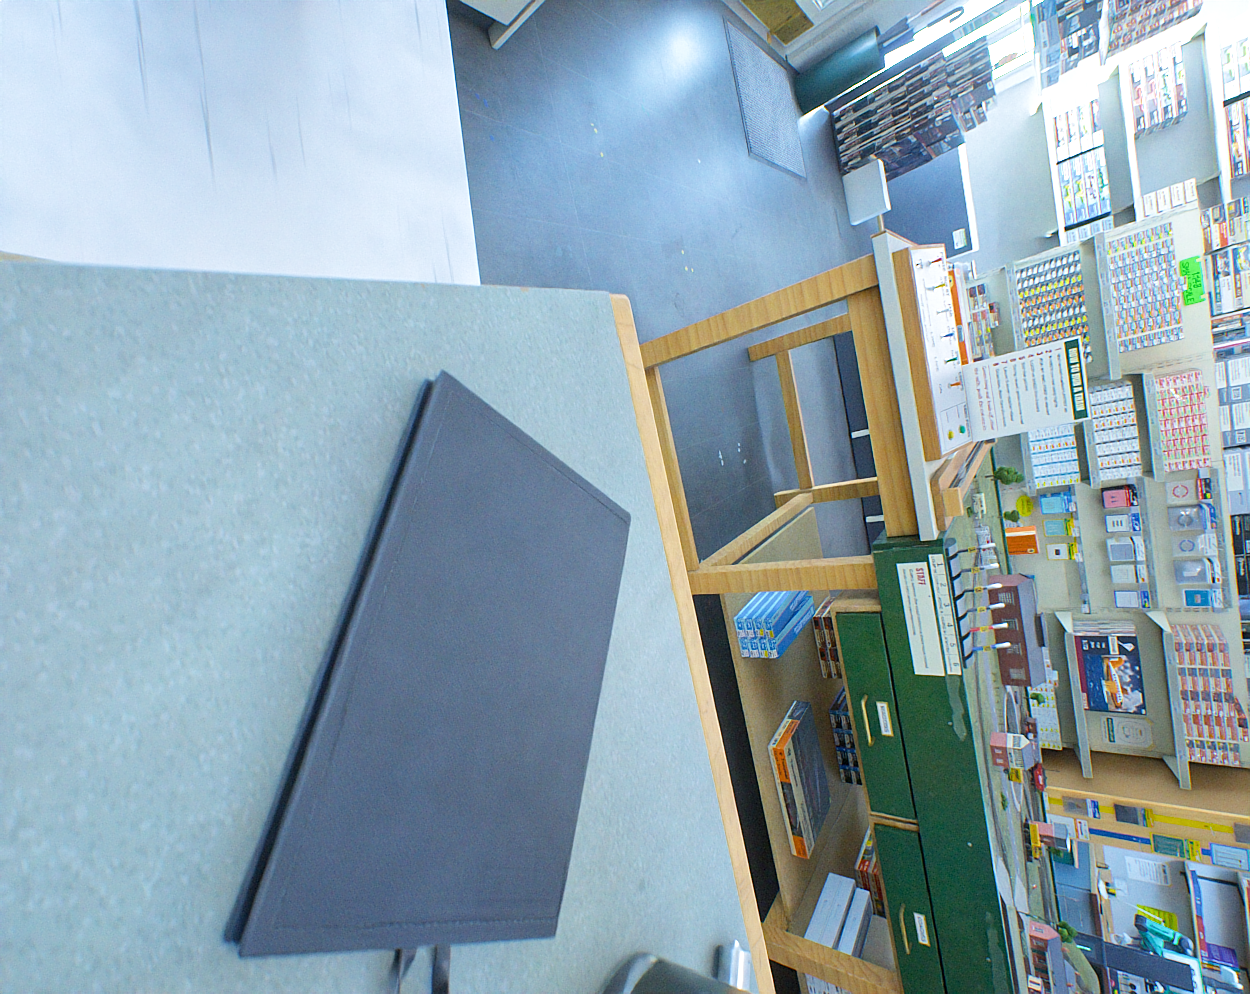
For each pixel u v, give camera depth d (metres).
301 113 0.345
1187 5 3.288
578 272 1.679
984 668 1.527
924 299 1.158
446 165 0.426
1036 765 2.023
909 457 1.198
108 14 0.276
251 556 0.145
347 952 0.153
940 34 3.721
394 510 0.163
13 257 0.244
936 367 1.177
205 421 0.140
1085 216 4.264
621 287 1.839
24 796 0.111
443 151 0.425
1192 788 3.010
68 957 0.113
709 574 1.636
